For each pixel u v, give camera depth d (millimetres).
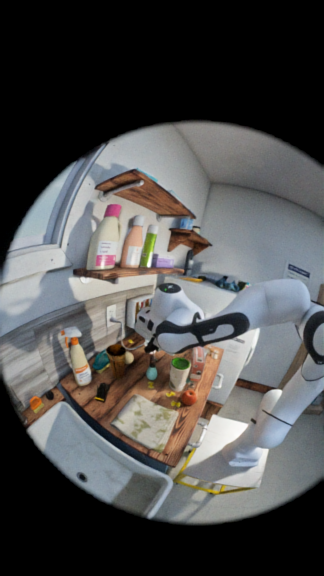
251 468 411
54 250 289
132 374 664
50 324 375
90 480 208
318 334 220
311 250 1225
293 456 841
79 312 529
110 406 457
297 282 288
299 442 1019
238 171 882
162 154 445
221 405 1297
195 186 1033
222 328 343
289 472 637
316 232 1110
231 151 547
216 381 1227
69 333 399
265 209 1252
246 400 1764
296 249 1298
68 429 355
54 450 195
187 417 516
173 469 786
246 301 333
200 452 510
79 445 387
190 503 434
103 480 256
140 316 539
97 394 468
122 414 425
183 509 357
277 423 309
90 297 584
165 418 481
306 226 1139
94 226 435
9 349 151
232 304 349
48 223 243
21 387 186
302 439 1050
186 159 658
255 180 963
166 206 640
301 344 1567
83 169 173
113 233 412
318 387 265
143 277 957
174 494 517
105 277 393
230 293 992
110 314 737
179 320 416
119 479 313
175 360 633
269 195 1154
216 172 1007
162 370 749
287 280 305
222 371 1181
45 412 254
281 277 1465
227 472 400
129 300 847
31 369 267
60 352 446
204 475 383
